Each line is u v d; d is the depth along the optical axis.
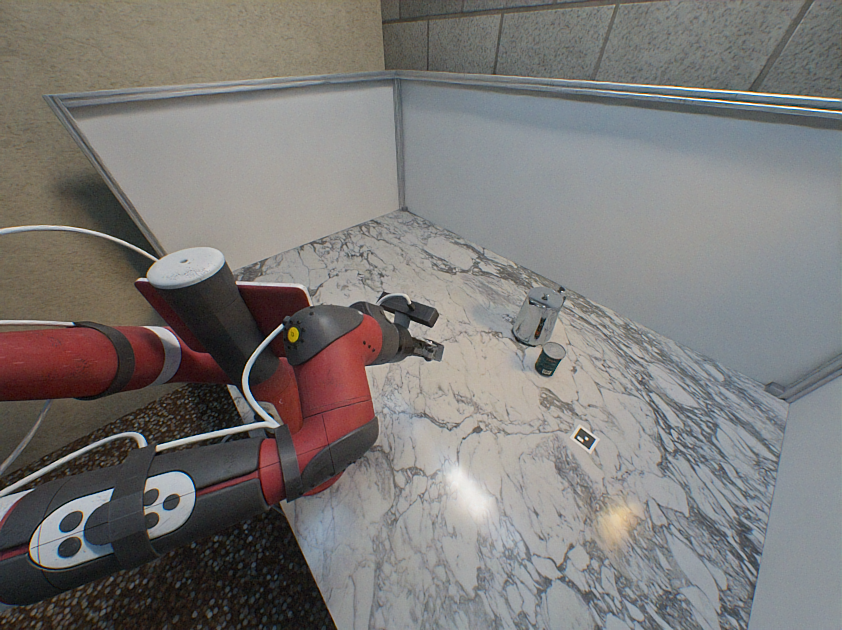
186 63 1.078
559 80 0.907
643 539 0.619
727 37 0.682
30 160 0.960
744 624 0.524
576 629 0.523
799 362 0.810
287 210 1.410
